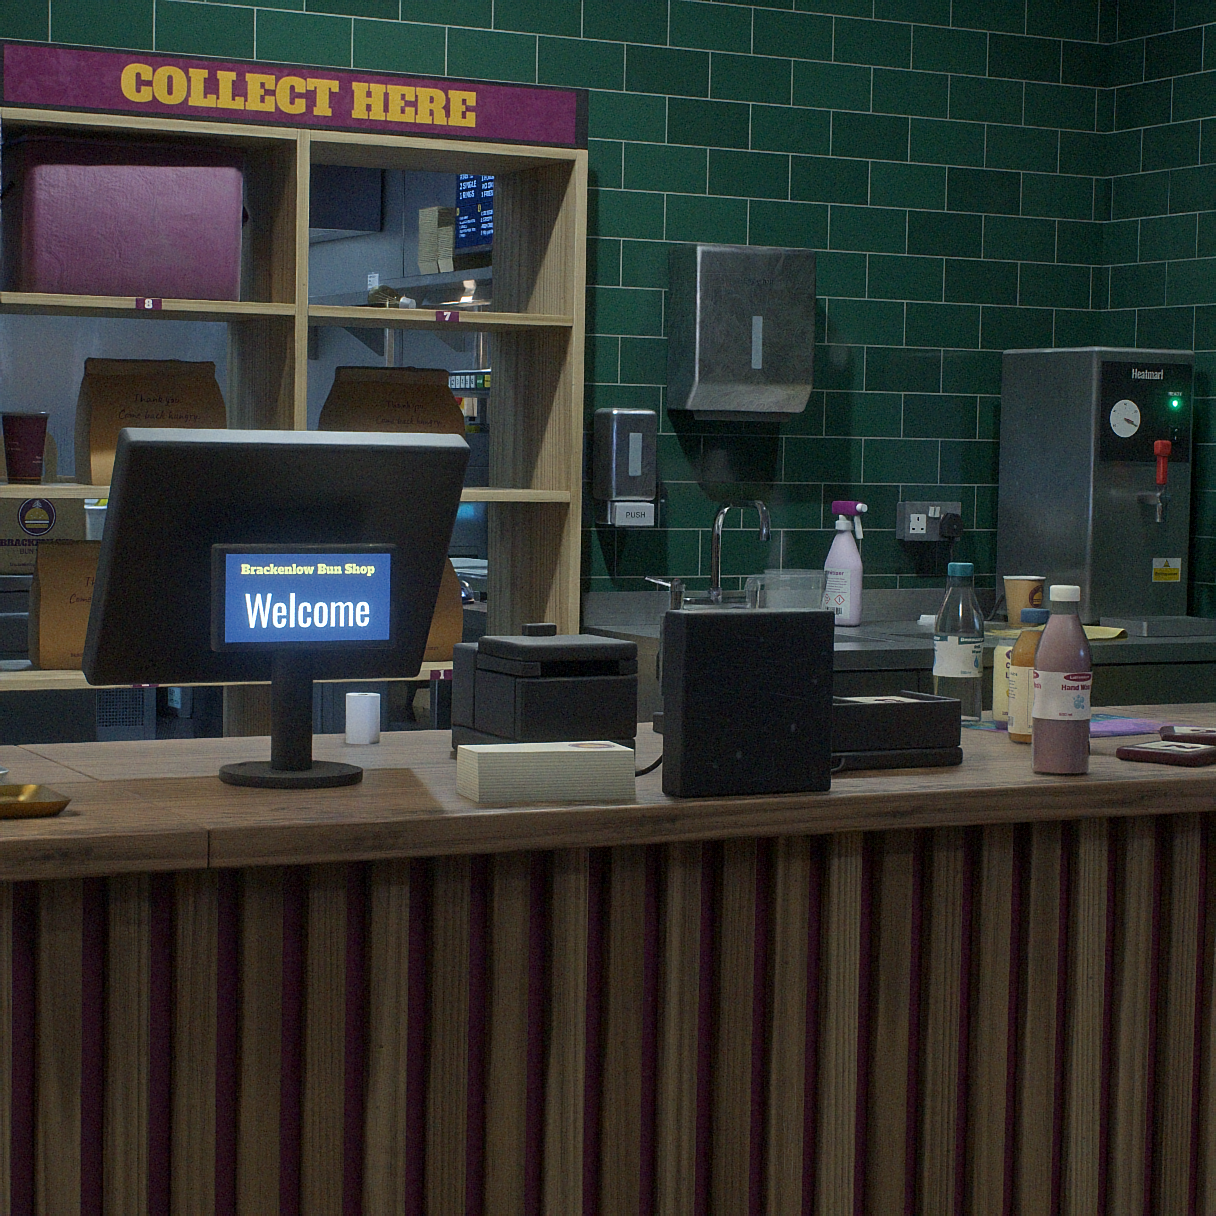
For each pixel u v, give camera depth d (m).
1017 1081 2.965
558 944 2.676
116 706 9.901
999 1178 2.943
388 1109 2.603
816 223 5.721
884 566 5.855
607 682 2.972
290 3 5.155
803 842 2.800
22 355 10.481
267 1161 2.549
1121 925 3.005
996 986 2.925
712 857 2.774
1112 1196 3.025
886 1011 2.861
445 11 5.302
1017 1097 2.965
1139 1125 3.027
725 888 2.760
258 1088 2.540
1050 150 5.986
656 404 5.573
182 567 2.774
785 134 5.673
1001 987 2.928
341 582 2.770
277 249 5.138
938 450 5.900
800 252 5.556
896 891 2.857
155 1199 2.522
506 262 5.601
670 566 5.613
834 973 2.828
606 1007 2.713
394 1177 2.611
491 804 2.646
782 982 2.799
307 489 2.784
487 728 3.009
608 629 5.426
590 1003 2.720
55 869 2.391
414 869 2.621
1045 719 2.963
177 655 2.831
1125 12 5.985
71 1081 2.456
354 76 5.076
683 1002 2.746
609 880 2.703
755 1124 2.819
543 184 5.437
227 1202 2.555
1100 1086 2.999
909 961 2.870
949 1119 2.907
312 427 10.574
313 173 9.738
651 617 5.581
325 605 2.763
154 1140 2.517
